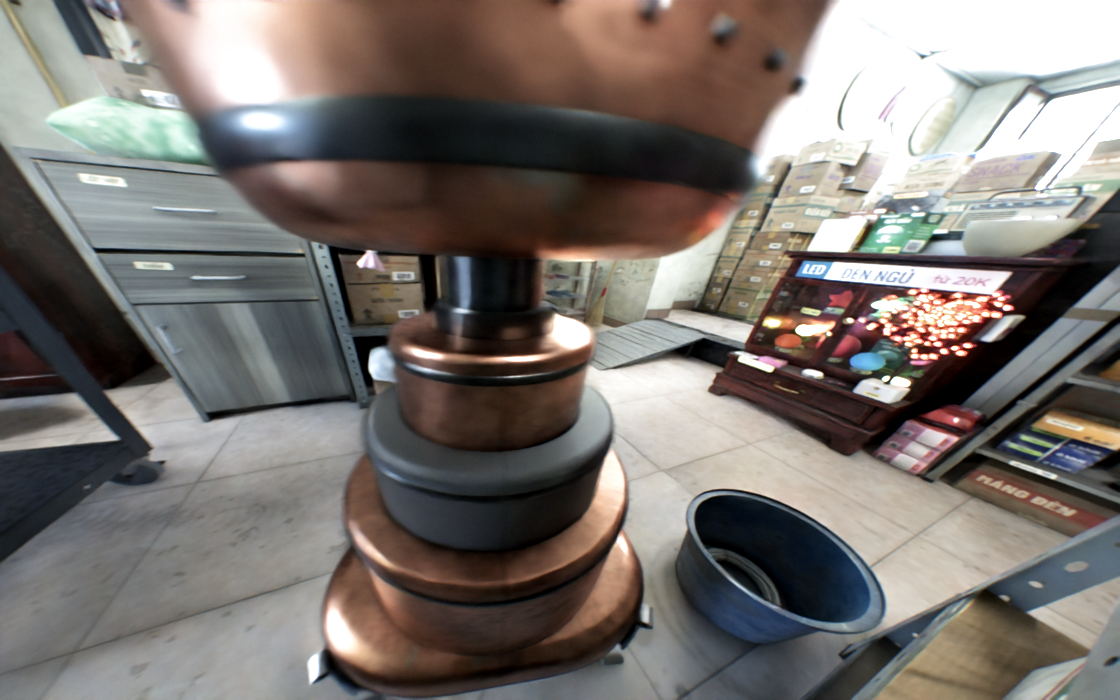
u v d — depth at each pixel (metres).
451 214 0.126
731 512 0.720
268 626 0.579
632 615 0.445
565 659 0.395
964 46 2.303
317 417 1.247
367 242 0.155
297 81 0.097
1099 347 0.744
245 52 0.095
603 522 0.360
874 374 1.217
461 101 0.094
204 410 1.160
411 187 0.116
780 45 0.106
